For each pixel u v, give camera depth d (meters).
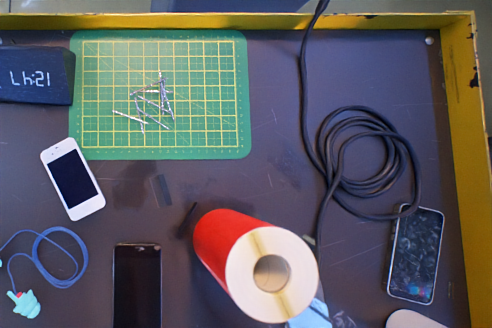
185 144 0.324
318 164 0.320
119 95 0.329
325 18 0.318
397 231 0.313
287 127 0.330
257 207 0.322
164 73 0.332
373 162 0.328
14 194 0.321
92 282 0.313
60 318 0.309
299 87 0.335
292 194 0.323
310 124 0.331
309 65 0.337
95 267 0.315
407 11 1.138
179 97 0.329
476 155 0.308
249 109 0.329
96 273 0.314
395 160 0.324
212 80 0.331
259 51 0.338
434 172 0.327
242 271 0.214
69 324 0.309
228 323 0.311
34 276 0.313
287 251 0.216
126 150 0.323
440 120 0.333
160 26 0.334
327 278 0.316
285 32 0.340
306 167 0.326
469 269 0.315
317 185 0.325
